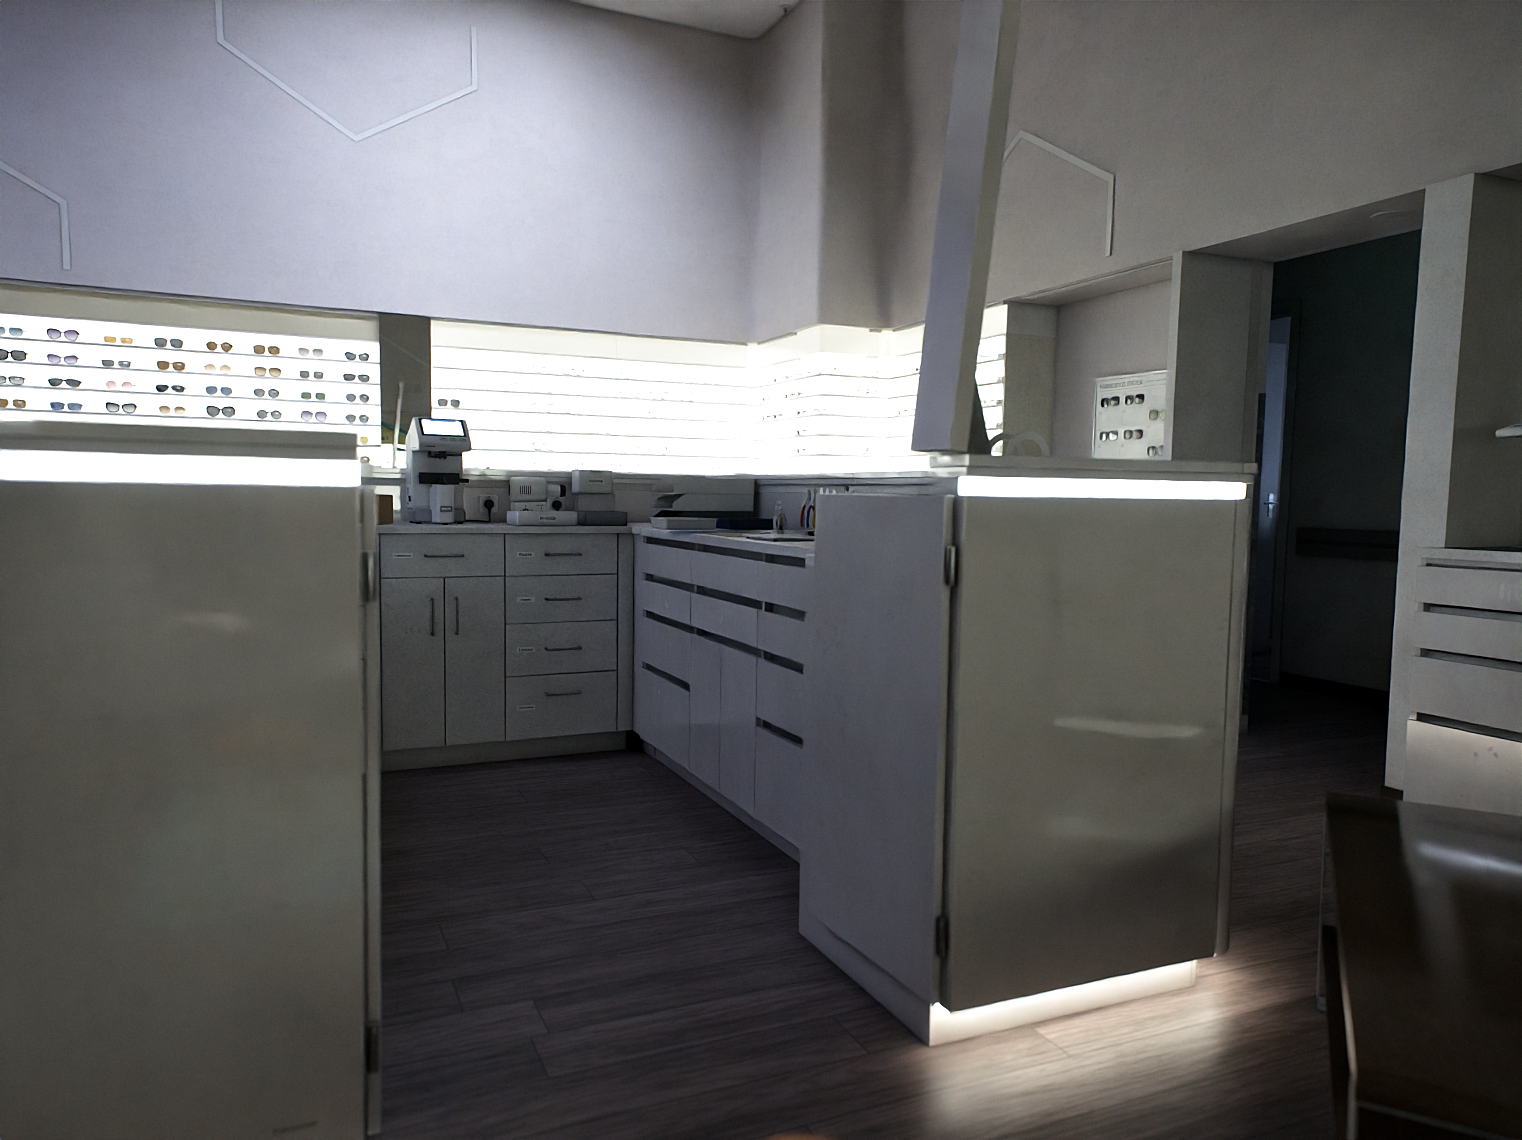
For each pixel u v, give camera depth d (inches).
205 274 230.19
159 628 54.27
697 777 146.25
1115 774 81.83
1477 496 137.07
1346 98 147.98
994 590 75.73
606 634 162.61
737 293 281.04
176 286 228.17
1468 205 132.28
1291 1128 70.57
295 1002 58.41
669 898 107.08
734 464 293.22
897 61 250.68
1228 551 84.89
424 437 155.26
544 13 255.12
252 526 55.63
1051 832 79.65
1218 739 86.07
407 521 168.20
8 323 223.52
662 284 272.31
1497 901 63.98
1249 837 129.96
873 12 249.36
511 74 253.03
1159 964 85.26
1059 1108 71.98
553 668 159.59
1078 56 195.79
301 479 56.80
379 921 60.76
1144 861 83.76
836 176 248.74
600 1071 75.44
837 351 254.24
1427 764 129.71
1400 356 210.05
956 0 229.93
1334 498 223.17
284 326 238.57
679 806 138.13
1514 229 135.60
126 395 232.87
